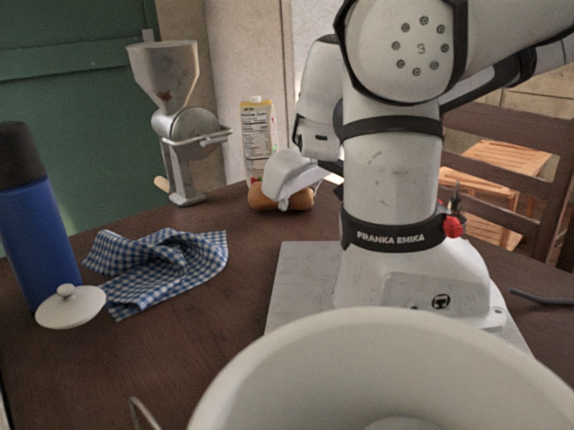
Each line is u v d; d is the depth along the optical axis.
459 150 2.892
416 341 0.250
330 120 0.720
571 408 0.189
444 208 0.526
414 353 0.254
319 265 0.672
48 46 1.575
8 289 0.672
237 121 2.064
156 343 0.548
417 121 0.461
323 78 0.676
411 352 0.254
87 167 1.817
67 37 1.616
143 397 0.472
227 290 0.642
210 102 2.208
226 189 0.990
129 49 0.762
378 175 0.460
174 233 0.721
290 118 1.731
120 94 1.797
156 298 0.615
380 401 0.277
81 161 1.794
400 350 0.256
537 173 1.898
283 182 0.740
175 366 0.511
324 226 0.806
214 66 2.069
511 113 1.024
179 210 0.901
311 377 0.259
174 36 1.986
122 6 1.691
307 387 0.261
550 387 0.199
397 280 0.500
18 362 0.529
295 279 0.641
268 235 0.786
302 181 0.802
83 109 1.732
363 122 0.471
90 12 1.633
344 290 0.555
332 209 0.869
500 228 2.065
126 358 0.527
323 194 0.937
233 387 0.212
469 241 0.732
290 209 0.865
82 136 1.764
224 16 1.867
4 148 0.494
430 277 0.502
